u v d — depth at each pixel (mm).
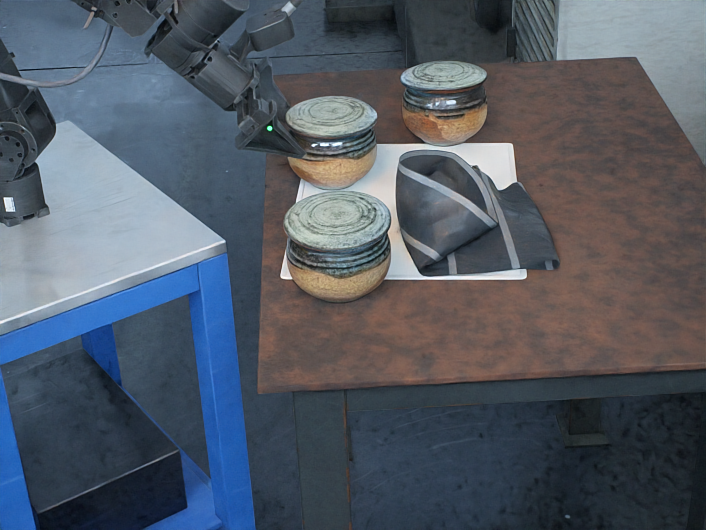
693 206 1400
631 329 1197
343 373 1154
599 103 1648
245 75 1385
